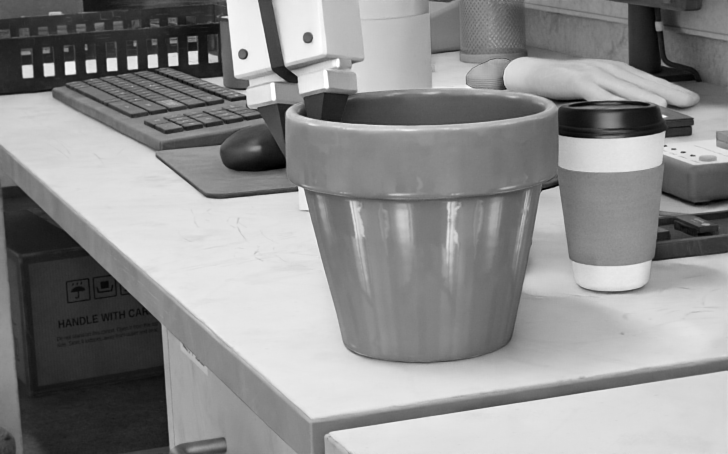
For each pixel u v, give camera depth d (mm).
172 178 1479
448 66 2152
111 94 1877
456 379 898
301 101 988
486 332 931
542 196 1349
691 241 1136
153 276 1139
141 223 1304
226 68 2012
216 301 1070
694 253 1138
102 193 1425
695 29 1921
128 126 1695
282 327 1007
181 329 1070
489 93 995
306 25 952
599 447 790
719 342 946
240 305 1059
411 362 930
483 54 2234
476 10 2309
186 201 1380
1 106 1946
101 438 3198
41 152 1633
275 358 946
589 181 1034
